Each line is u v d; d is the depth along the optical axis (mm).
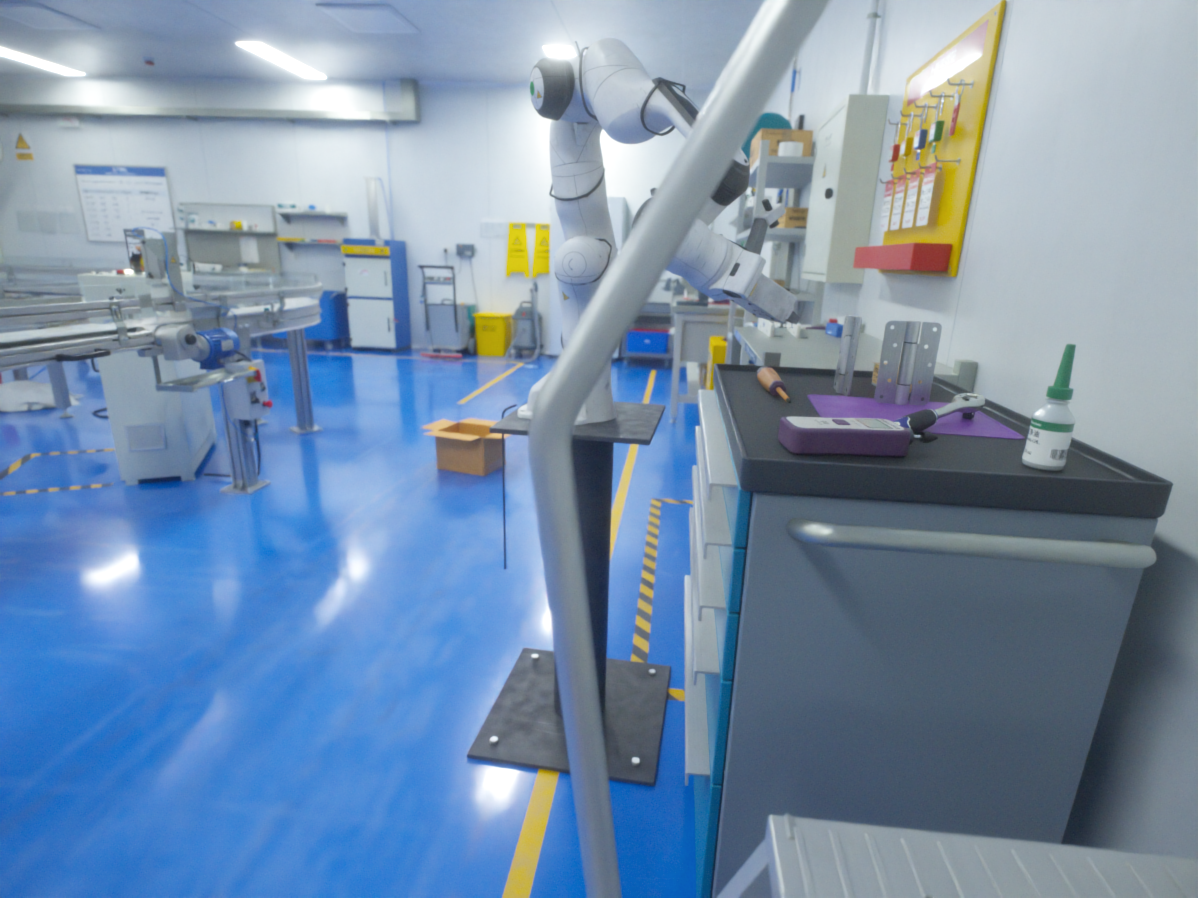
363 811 1373
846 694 805
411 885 1217
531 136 7221
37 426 4075
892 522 735
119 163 7725
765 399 1109
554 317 7330
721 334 4615
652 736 1602
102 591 2193
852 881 437
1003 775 818
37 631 1957
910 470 710
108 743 1532
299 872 1234
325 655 1894
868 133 2136
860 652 786
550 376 388
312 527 2756
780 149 2795
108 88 7489
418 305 7887
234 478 3124
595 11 4905
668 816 1389
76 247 8073
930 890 433
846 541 655
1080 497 701
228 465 3490
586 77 1107
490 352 7549
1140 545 645
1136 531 712
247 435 3020
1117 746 889
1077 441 856
